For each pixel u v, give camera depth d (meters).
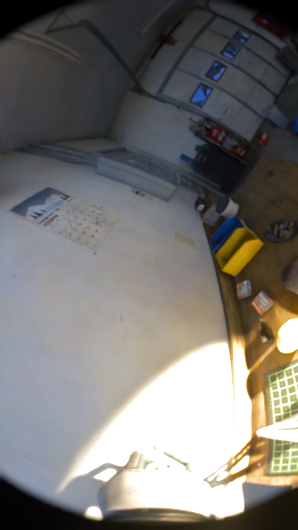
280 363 0.262
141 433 0.173
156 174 0.933
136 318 0.372
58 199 0.556
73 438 0.118
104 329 0.318
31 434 0.081
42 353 0.218
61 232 0.449
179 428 0.199
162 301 0.442
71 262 0.398
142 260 0.524
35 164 0.704
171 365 0.316
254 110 1.676
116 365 0.272
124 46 0.642
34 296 0.287
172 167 2.316
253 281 0.503
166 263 0.565
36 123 0.788
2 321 0.207
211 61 1.081
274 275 0.417
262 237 0.525
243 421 0.211
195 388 0.287
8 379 0.139
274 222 0.463
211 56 0.980
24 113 0.574
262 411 0.209
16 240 0.348
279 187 0.475
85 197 0.649
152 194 0.965
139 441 0.157
